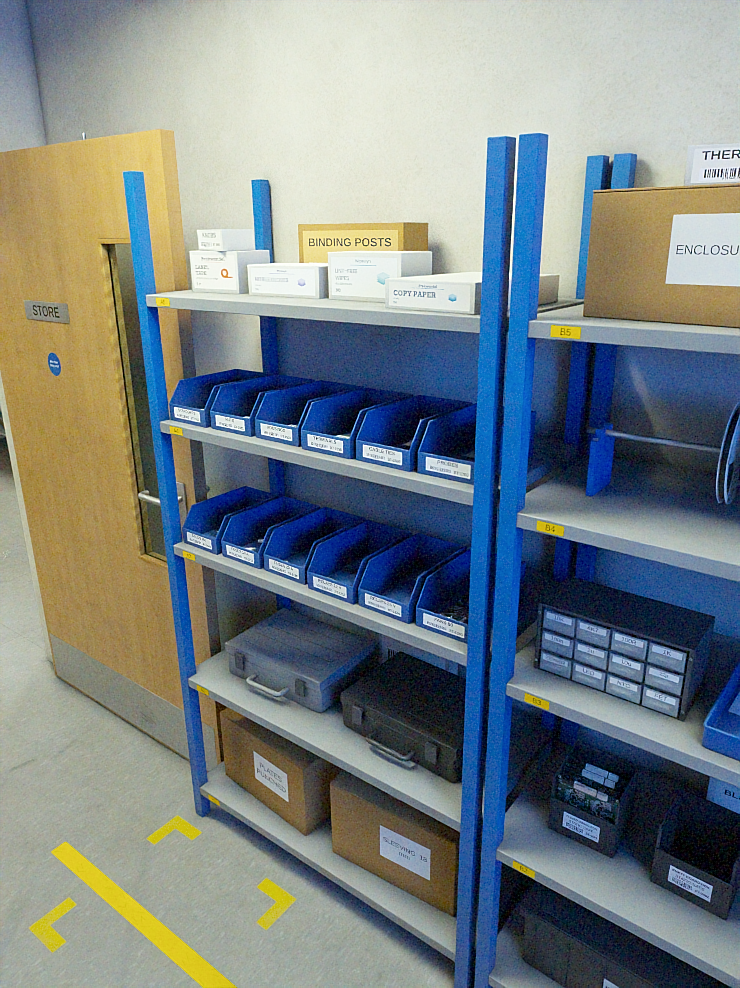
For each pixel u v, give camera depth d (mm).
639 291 1157
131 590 2477
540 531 1286
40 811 2348
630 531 1220
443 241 1756
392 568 1744
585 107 1479
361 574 1673
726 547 1155
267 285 1696
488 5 1541
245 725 2185
